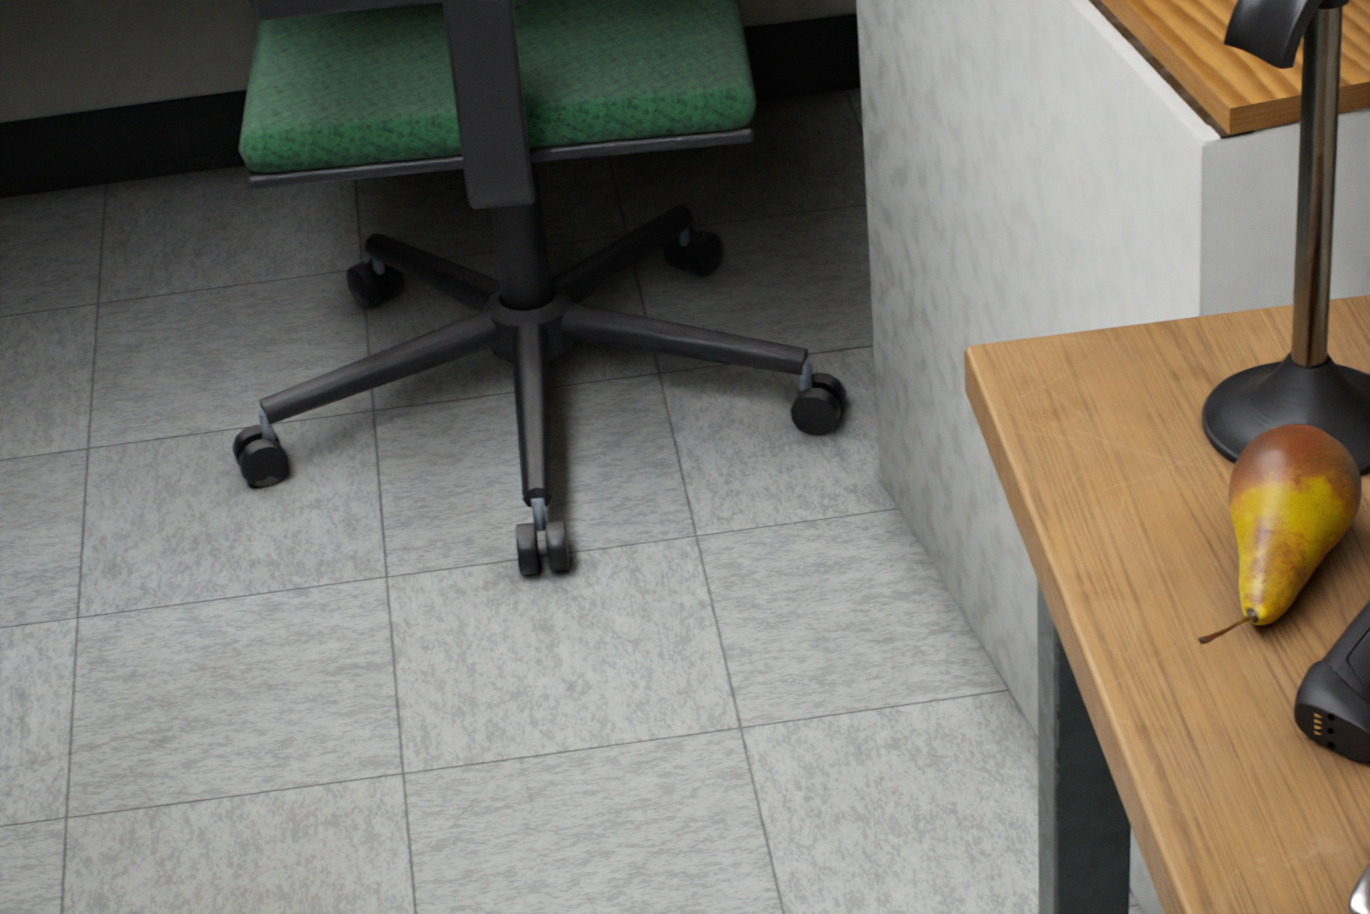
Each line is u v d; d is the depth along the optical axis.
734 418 3.157
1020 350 1.775
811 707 2.755
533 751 2.730
